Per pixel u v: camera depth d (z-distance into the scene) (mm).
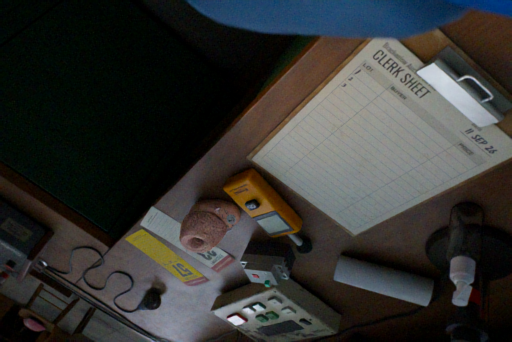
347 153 582
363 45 464
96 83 1303
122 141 1277
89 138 1224
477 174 531
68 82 1254
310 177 644
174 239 965
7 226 1137
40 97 1192
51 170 1136
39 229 1176
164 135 1368
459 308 575
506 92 444
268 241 826
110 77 1337
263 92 584
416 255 693
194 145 1421
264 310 943
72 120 1217
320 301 899
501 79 439
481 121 470
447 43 430
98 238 1134
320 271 836
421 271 718
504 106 454
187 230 749
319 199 673
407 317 841
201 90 1522
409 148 538
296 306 871
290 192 695
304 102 549
